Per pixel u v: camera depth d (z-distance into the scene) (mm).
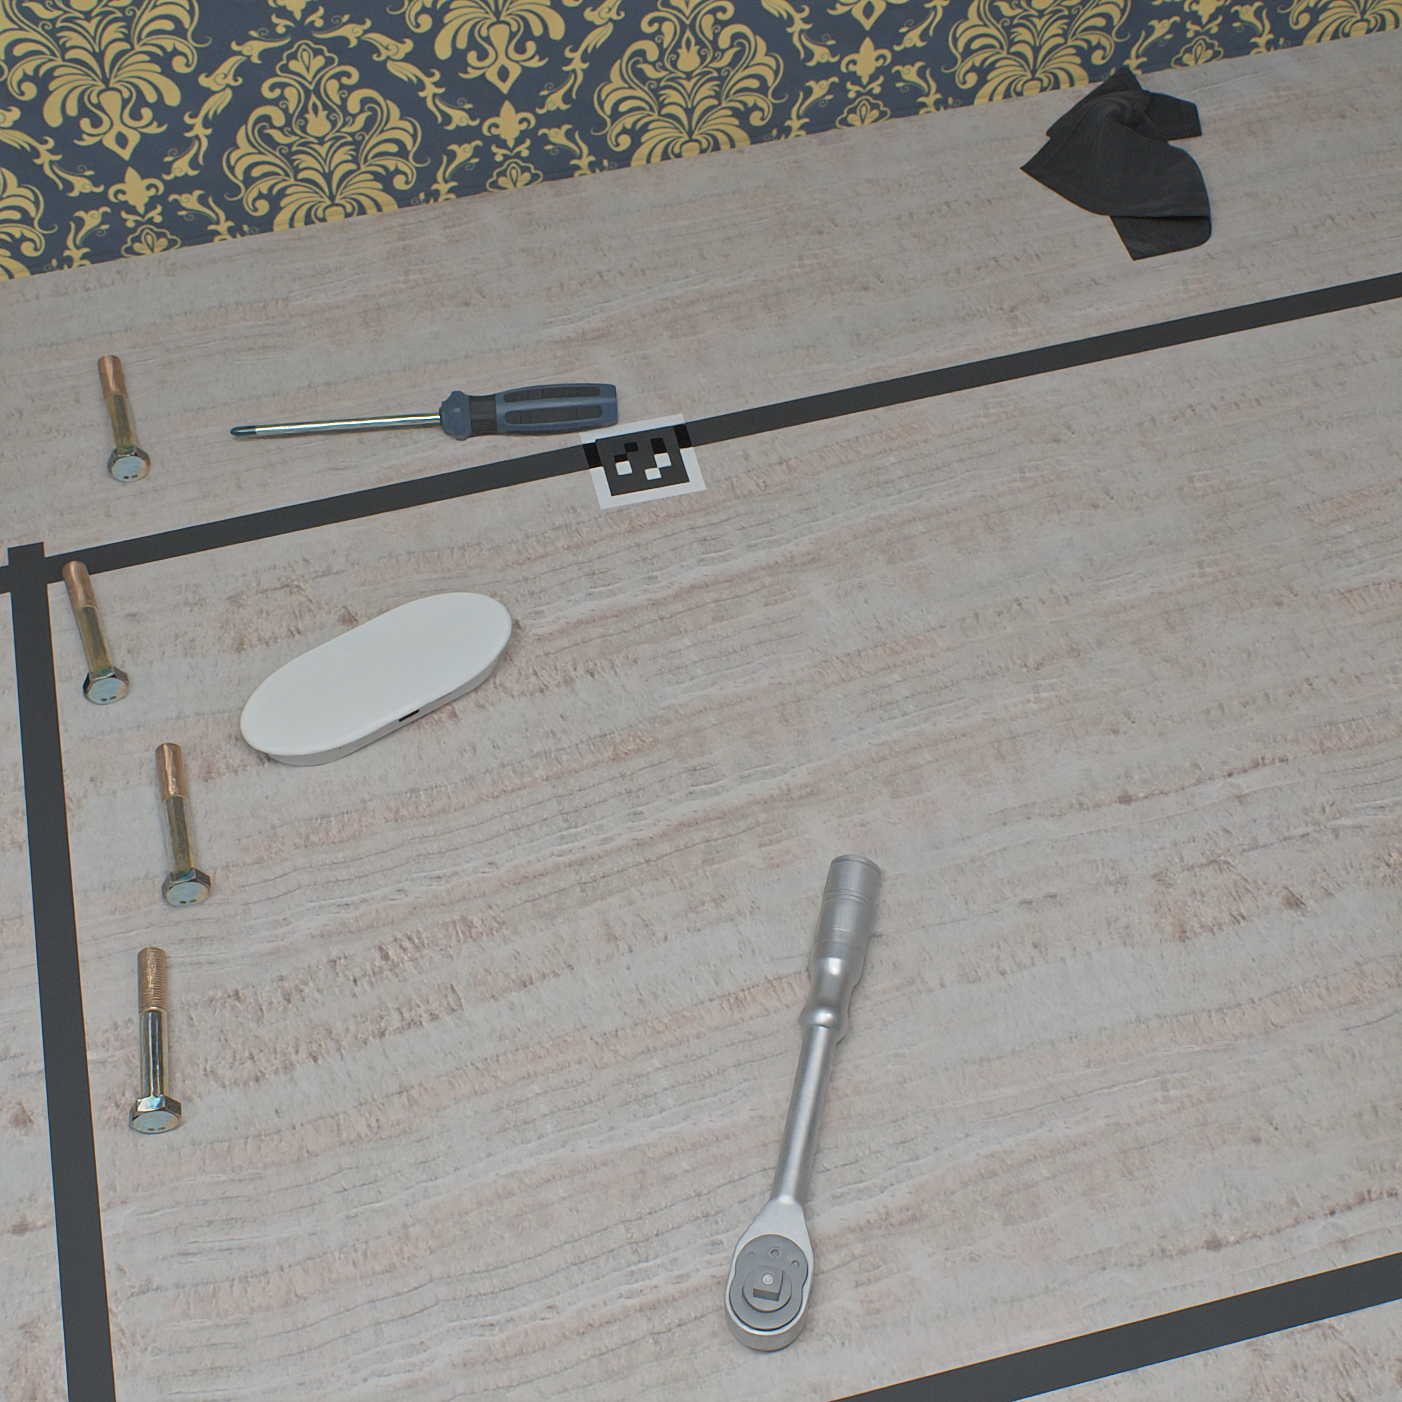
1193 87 1572
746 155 1538
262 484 1369
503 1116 1119
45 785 1241
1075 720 1254
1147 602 1303
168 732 1261
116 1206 1095
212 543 1342
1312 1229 1076
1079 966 1163
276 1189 1098
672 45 1463
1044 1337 1048
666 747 1249
